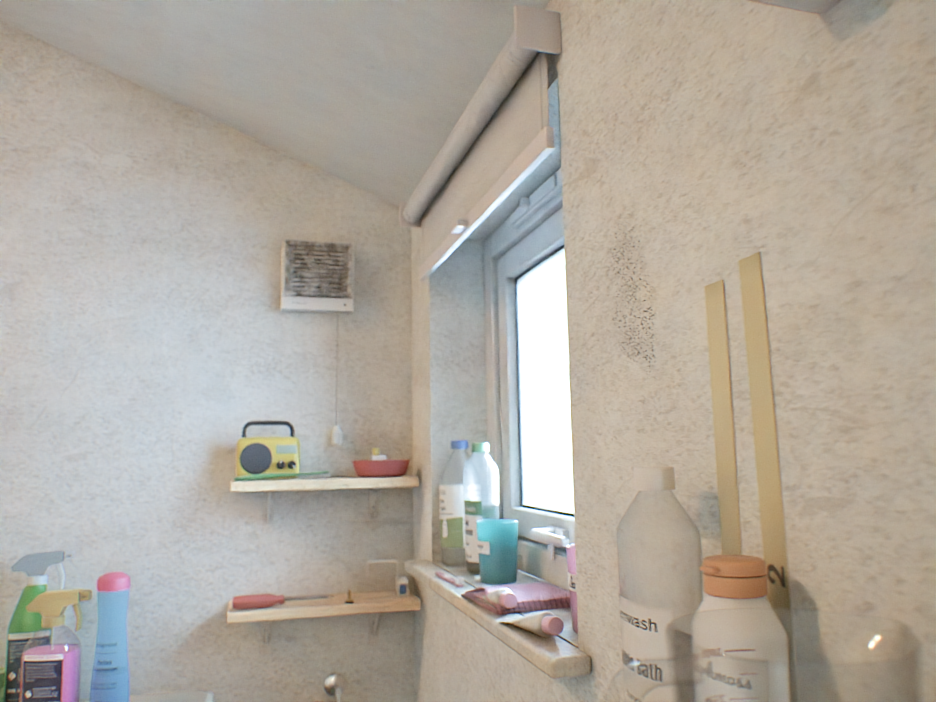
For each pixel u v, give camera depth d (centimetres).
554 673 76.3
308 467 161.0
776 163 51.9
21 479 144.9
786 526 50.1
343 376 165.9
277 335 163.0
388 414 167.6
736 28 56.5
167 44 140.0
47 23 149.3
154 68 151.7
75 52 157.7
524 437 142.4
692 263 61.8
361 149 153.4
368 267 171.0
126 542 148.7
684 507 62.1
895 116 42.0
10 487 144.2
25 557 136.9
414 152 146.3
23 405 146.9
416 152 146.0
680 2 64.2
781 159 51.4
